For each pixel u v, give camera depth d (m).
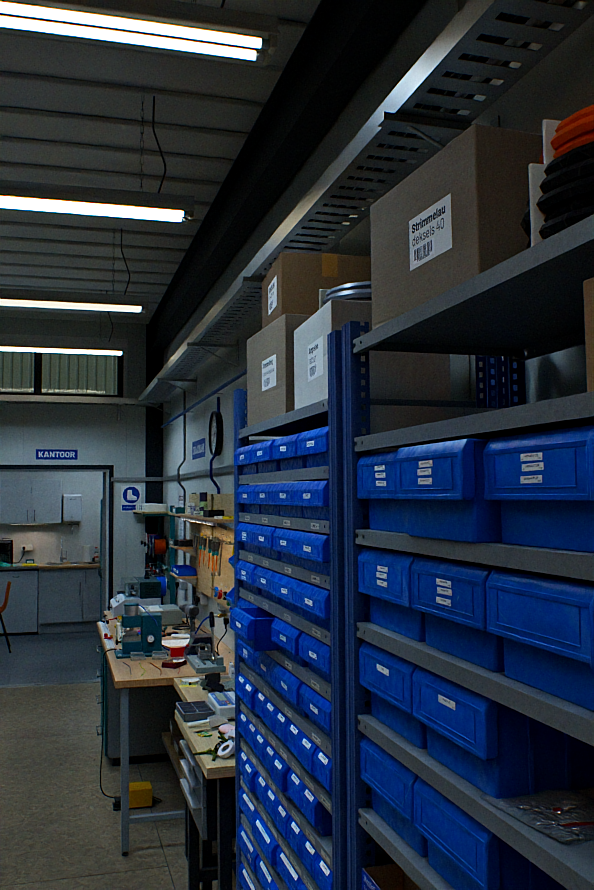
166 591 7.254
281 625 2.135
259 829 2.310
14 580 10.605
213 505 5.565
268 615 2.441
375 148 2.093
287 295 2.388
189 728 3.254
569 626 0.952
